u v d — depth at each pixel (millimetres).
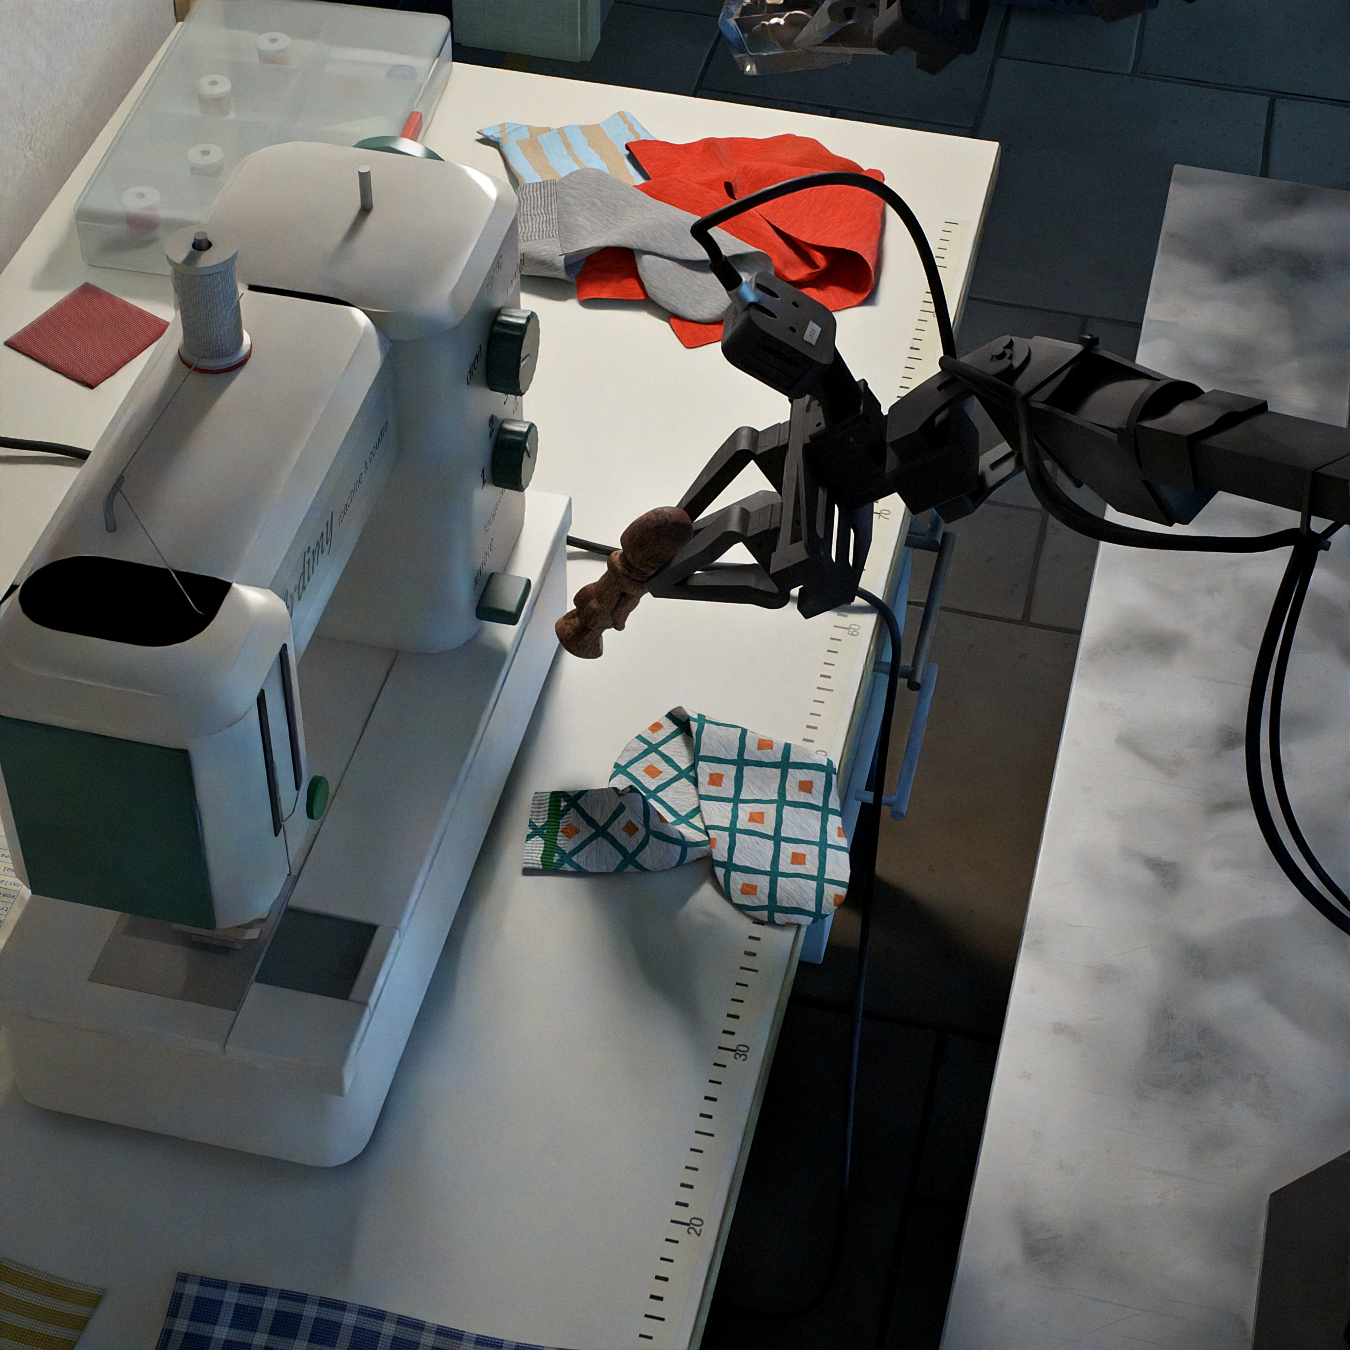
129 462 1041
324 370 1115
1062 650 2508
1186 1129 1260
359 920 1162
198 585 1018
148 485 1059
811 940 1765
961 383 1199
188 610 1008
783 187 1175
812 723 1376
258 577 1031
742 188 1672
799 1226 2042
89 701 978
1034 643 2514
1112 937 1344
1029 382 1177
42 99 1706
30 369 1572
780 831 1315
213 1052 1116
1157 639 1502
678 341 1606
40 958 1142
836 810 1330
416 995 1212
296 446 1079
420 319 1146
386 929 1158
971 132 3143
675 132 1769
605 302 1632
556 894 1289
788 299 1200
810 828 1319
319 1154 1153
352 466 1118
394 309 1146
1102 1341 1177
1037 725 2436
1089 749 1439
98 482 1060
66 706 980
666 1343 1112
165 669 985
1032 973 1326
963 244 1684
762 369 1189
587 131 1747
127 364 1578
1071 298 2908
